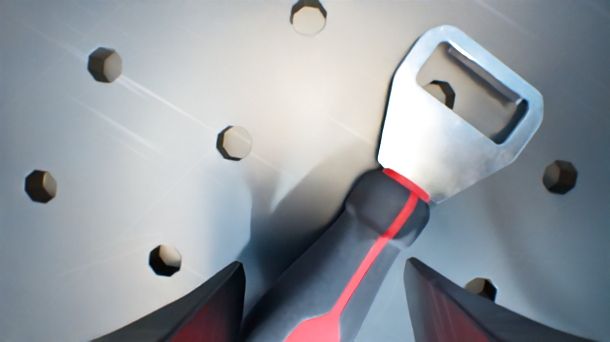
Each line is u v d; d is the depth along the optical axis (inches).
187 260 6.44
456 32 5.58
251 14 5.97
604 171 6.17
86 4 5.99
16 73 6.13
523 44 5.96
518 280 6.40
